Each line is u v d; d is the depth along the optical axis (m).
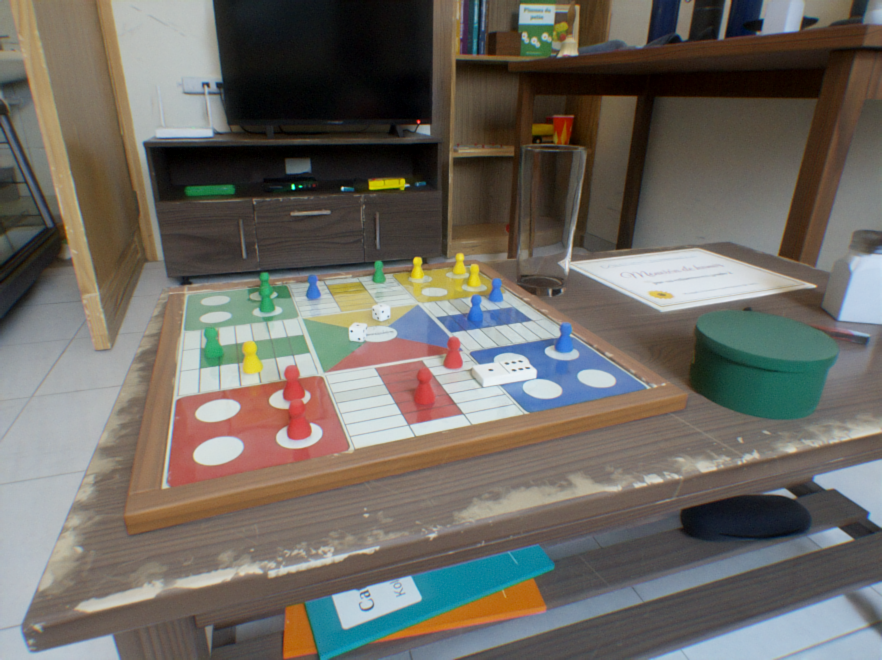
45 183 3.574
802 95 1.400
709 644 0.701
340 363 0.476
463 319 0.573
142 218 2.177
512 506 0.330
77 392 1.265
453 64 2.060
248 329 0.542
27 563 0.808
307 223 1.965
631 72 1.727
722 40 1.004
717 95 1.653
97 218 1.494
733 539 0.660
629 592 0.773
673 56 1.122
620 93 1.919
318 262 2.028
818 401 0.449
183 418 0.394
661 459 0.375
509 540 0.383
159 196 1.822
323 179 2.291
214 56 2.053
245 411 0.403
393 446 0.360
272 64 1.832
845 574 0.633
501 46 2.147
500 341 0.523
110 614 0.264
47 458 1.038
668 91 1.843
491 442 0.374
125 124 2.045
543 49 2.223
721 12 1.497
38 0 1.209
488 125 2.458
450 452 0.365
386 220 2.049
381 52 1.920
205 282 2.002
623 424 0.414
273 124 1.899
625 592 0.773
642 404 0.415
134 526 0.303
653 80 1.905
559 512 0.334
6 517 0.894
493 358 0.489
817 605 0.757
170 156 2.089
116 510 0.323
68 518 0.317
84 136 1.467
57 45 1.316
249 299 0.620
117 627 0.268
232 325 0.551
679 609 0.587
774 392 0.415
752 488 0.448
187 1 1.967
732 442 0.394
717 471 0.367
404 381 0.448
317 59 1.867
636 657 0.537
